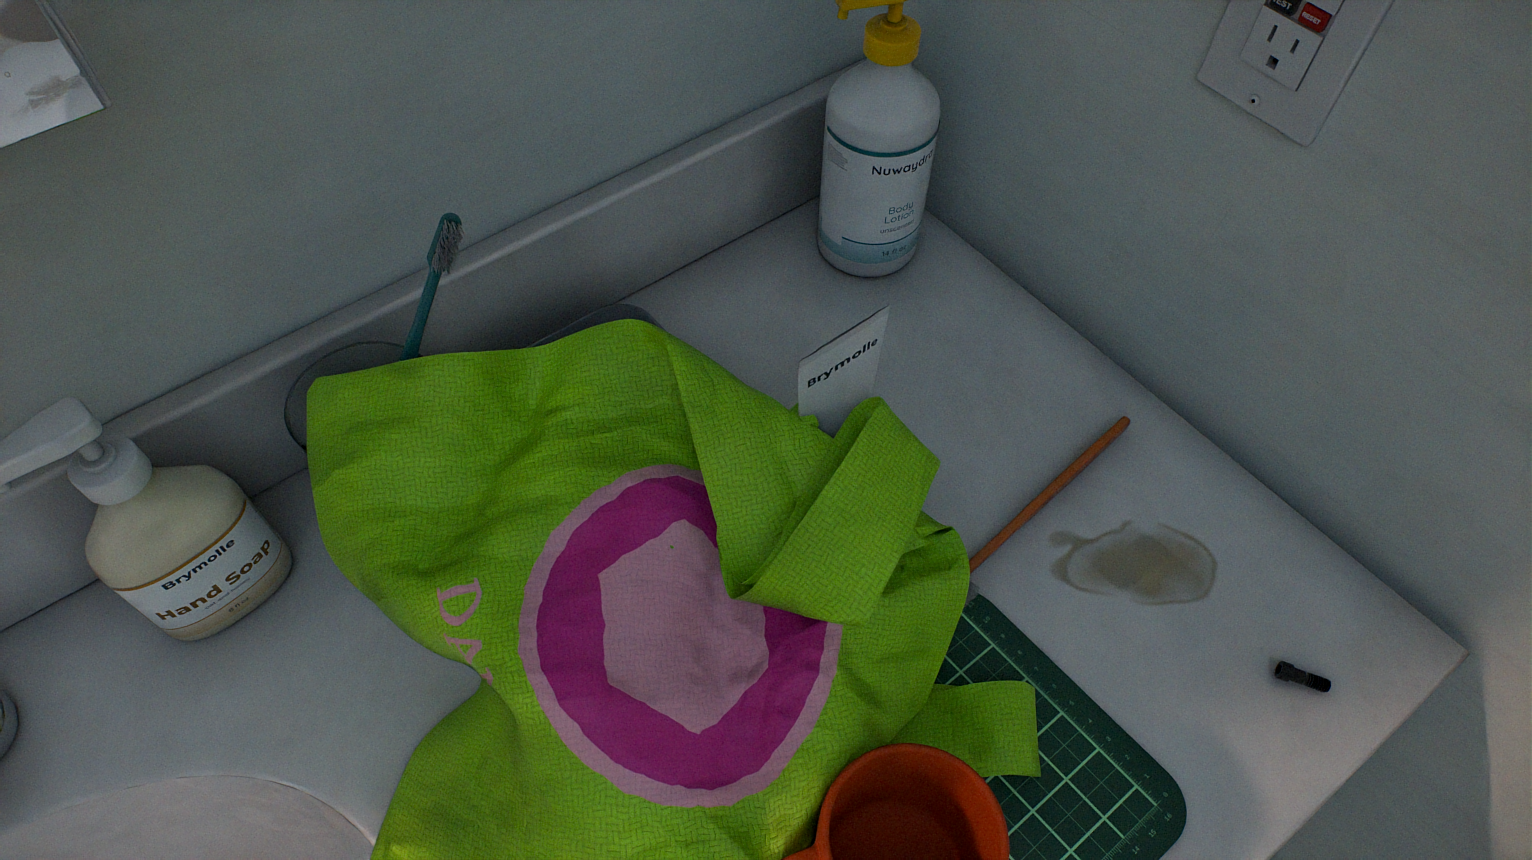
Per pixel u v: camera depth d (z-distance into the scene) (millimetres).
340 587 565
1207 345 608
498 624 435
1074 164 618
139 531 472
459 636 436
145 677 534
